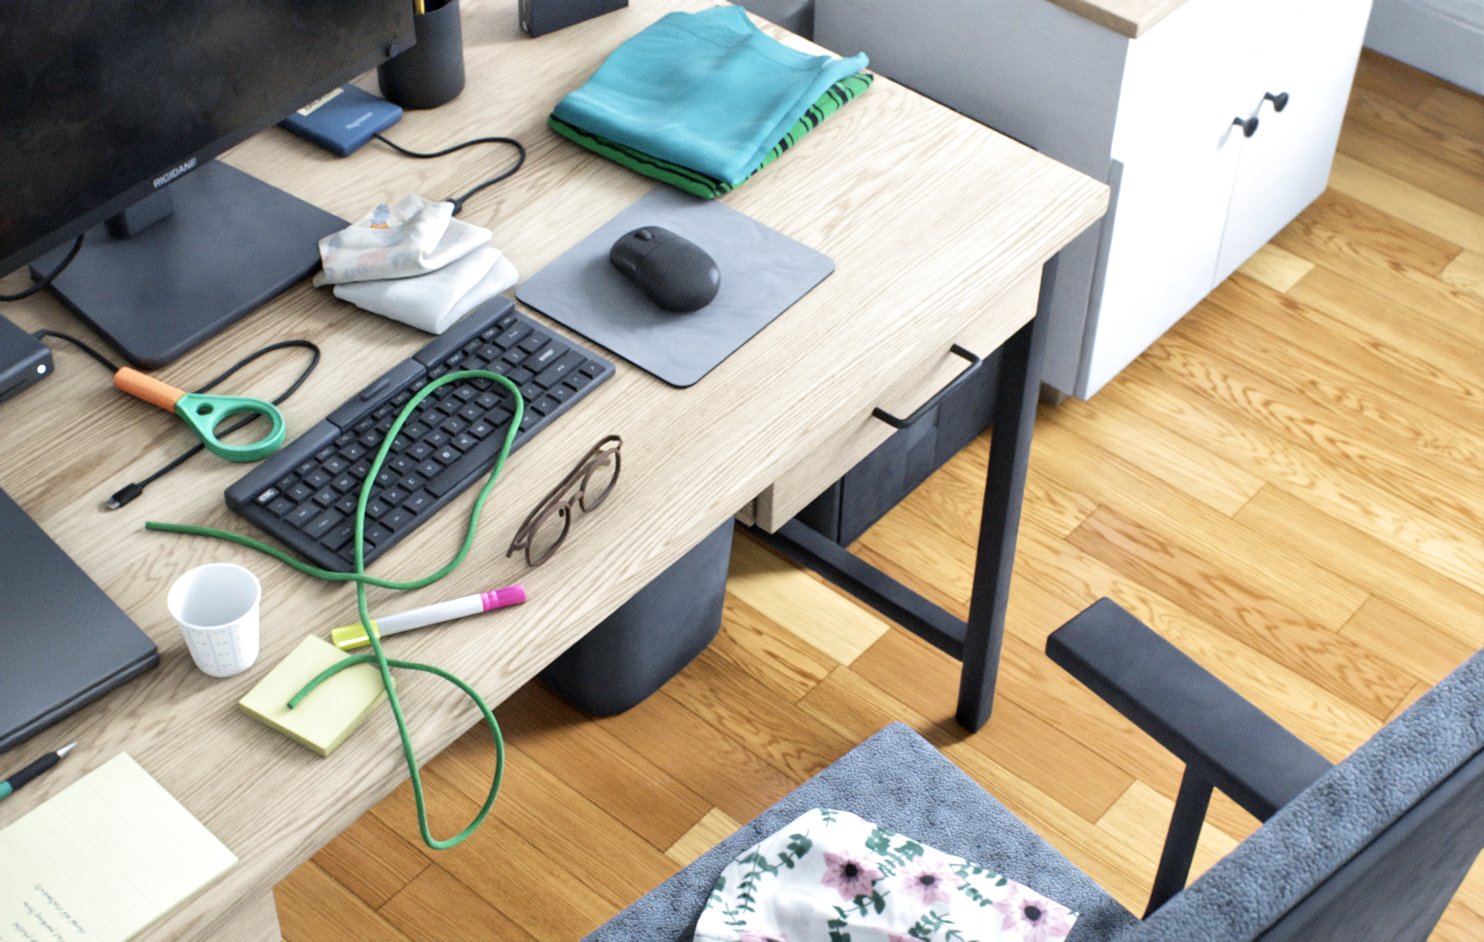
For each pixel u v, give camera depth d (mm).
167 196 1955
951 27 2685
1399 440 2910
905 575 2727
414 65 2079
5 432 1797
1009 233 1998
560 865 2418
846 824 1858
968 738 2551
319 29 1933
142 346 1851
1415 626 2683
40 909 1475
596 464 1719
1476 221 3234
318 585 1686
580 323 1897
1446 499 2835
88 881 1491
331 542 1696
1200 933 1169
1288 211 3119
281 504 1723
